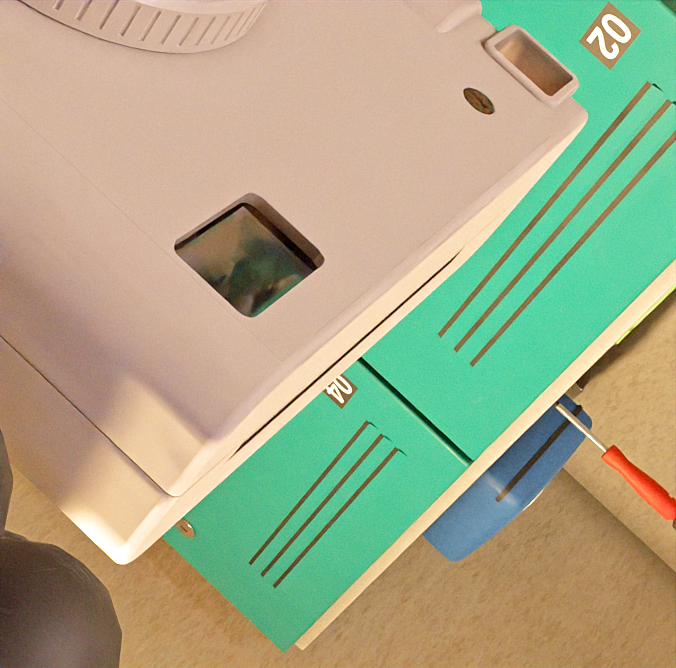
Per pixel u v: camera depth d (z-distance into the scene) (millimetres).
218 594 1909
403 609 1975
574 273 1212
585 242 1186
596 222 1170
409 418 1431
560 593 2052
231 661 1879
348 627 1942
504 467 1629
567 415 1418
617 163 1128
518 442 1642
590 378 2005
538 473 1636
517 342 1293
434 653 1963
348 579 1642
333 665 1916
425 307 1334
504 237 1234
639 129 1100
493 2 1111
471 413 1377
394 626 1962
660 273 1165
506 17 1112
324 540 1625
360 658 1930
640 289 1183
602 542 2103
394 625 1962
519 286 1253
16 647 151
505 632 2005
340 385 1462
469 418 1382
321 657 1916
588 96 1109
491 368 1329
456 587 2010
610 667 2029
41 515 1882
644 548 2119
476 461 1442
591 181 1151
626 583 2088
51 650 153
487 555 2042
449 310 1319
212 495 1705
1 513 139
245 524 1699
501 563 2043
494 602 2017
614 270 1187
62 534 1880
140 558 1897
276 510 1648
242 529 1709
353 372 1441
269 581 1737
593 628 2045
